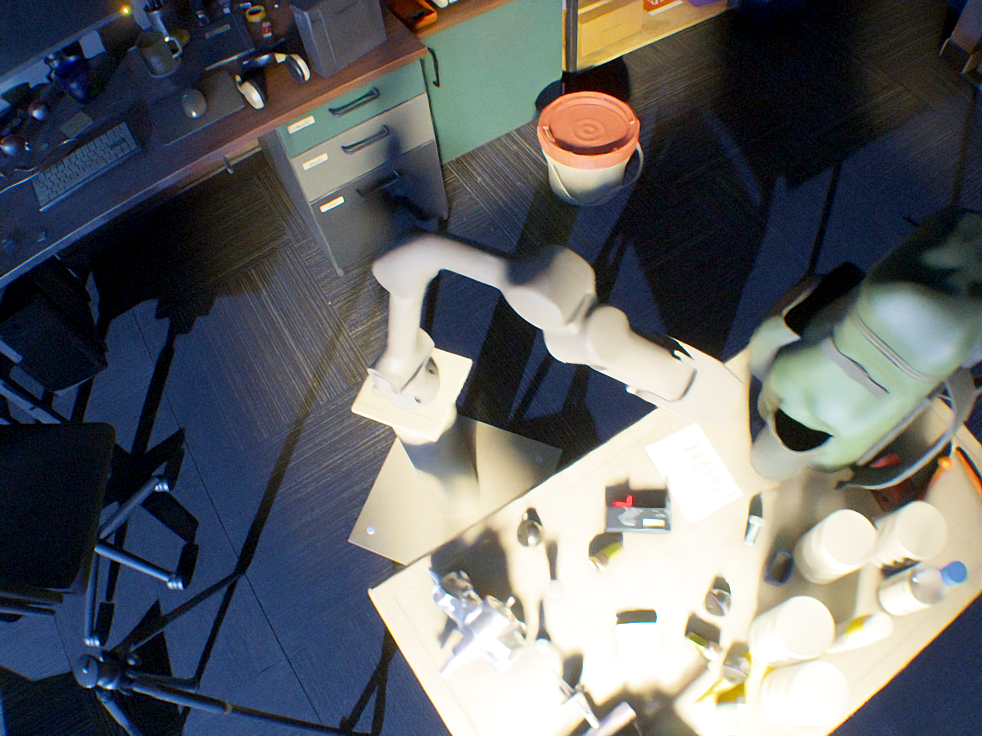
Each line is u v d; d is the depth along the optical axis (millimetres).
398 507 1904
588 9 2211
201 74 1717
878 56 2638
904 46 2667
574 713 985
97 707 1702
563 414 2006
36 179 1564
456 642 988
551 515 1126
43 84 1800
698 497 1120
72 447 1556
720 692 978
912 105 2495
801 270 2170
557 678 982
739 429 1167
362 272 2284
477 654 980
